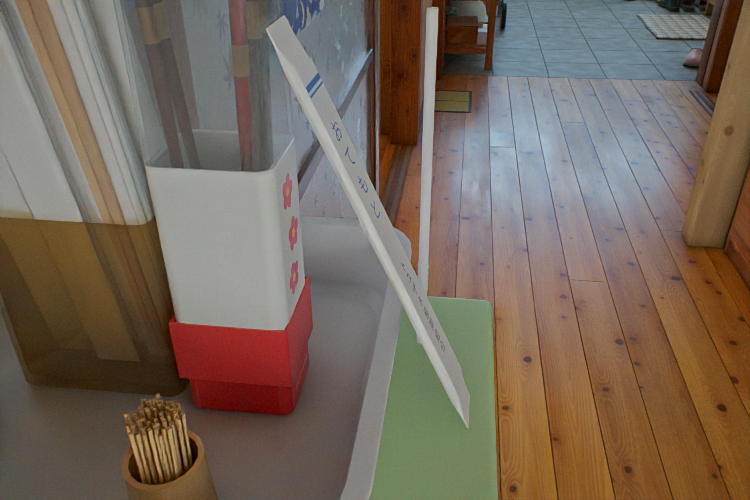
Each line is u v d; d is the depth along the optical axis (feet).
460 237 7.025
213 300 1.117
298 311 1.202
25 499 1.093
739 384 5.079
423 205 1.269
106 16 1.015
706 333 5.609
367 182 1.079
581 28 15.072
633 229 7.141
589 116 10.156
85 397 1.294
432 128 1.194
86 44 0.922
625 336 5.580
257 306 1.111
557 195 7.857
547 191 7.951
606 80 11.708
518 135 9.515
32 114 0.981
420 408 1.273
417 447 1.190
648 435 4.644
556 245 6.867
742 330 5.642
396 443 1.198
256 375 1.187
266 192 1.005
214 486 1.110
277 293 1.100
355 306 1.542
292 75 0.943
